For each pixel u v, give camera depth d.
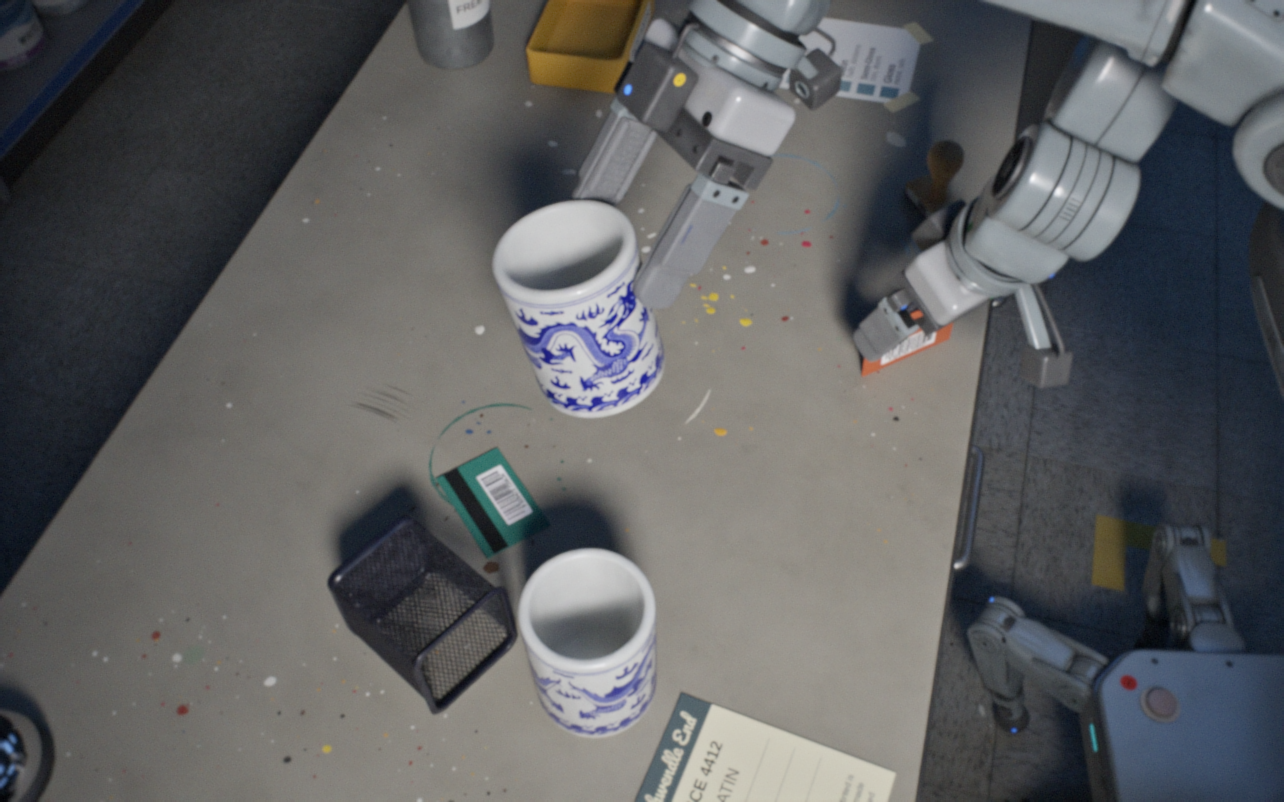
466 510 0.925
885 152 1.165
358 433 0.977
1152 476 2.029
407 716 0.826
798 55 0.658
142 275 2.401
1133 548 1.945
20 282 2.400
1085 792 1.706
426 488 0.942
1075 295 2.285
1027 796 1.705
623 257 0.688
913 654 0.842
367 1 2.955
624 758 0.803
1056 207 0.724
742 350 1.017
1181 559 1.656
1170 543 1.671
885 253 1.082
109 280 2.395
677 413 0.979
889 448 0.950
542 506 0.928
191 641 0.867
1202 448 2.060
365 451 0.966
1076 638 1.852
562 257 0.756
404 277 1.083
